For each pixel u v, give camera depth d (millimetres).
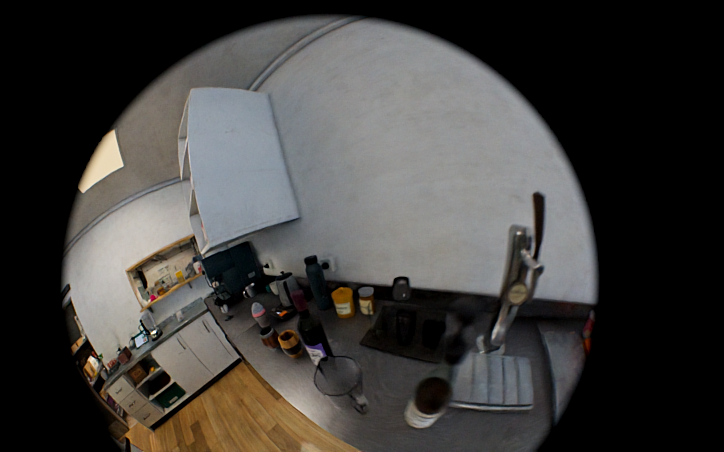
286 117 552
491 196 294
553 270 172
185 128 393
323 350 442
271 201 702
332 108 427
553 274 175
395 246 625
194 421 854
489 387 207
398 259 644
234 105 376
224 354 1536
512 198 237
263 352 626
